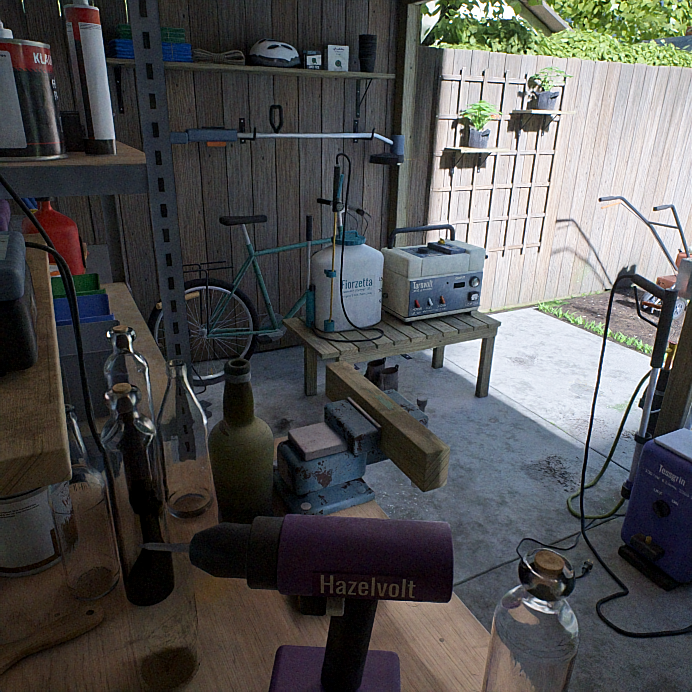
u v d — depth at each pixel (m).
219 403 3.005
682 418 2.100
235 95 3.010
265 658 0.613
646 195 4.857
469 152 3.647
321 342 2.650
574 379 3.372
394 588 0.432
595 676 1.587
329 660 0.493
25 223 1.762
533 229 4.395
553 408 3.033
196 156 3.027
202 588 0.700
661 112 4.589
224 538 0.452
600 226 4.729
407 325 2.885
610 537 2.112
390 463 2.526
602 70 4.157
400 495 2.317
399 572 0.430
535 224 4.386
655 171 4.803
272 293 3.512
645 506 1.913
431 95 3.592
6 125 0.782
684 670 1.610
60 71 2.624
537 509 2.253
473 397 3.131
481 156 3.932
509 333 4.057
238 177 3.168
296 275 3.545
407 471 0.811
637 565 1.956
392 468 2.491
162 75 0.793
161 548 0.465
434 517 2.196
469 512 2.228
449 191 3.911
